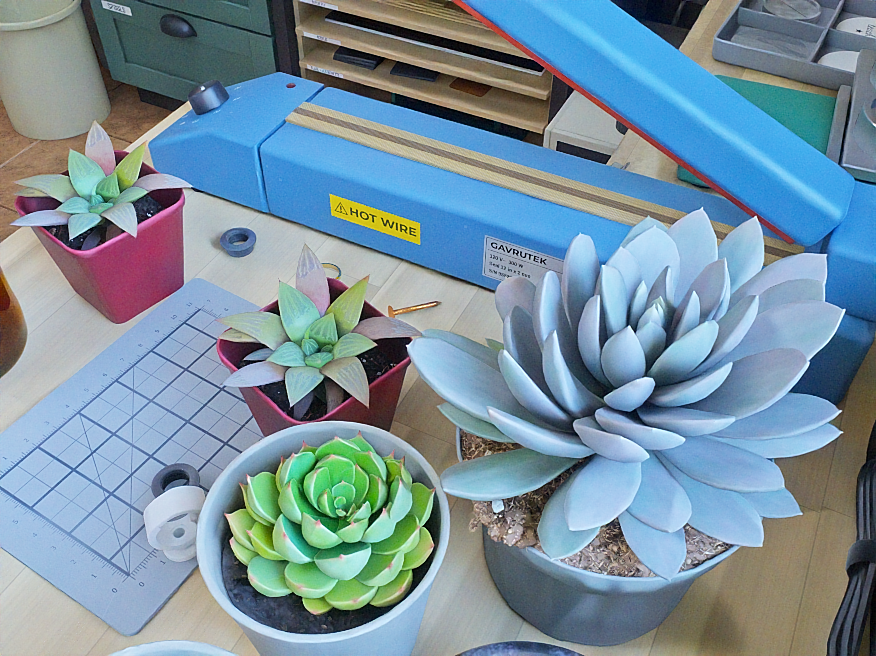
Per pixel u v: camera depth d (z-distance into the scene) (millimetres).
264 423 413
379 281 522
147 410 448
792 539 403
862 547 382
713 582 387
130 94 2347
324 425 345
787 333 279
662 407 286
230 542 316
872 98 650
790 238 434
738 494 294
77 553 391
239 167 538
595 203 478
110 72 2195
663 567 281
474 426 316
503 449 330
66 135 2194
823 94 767
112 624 368
